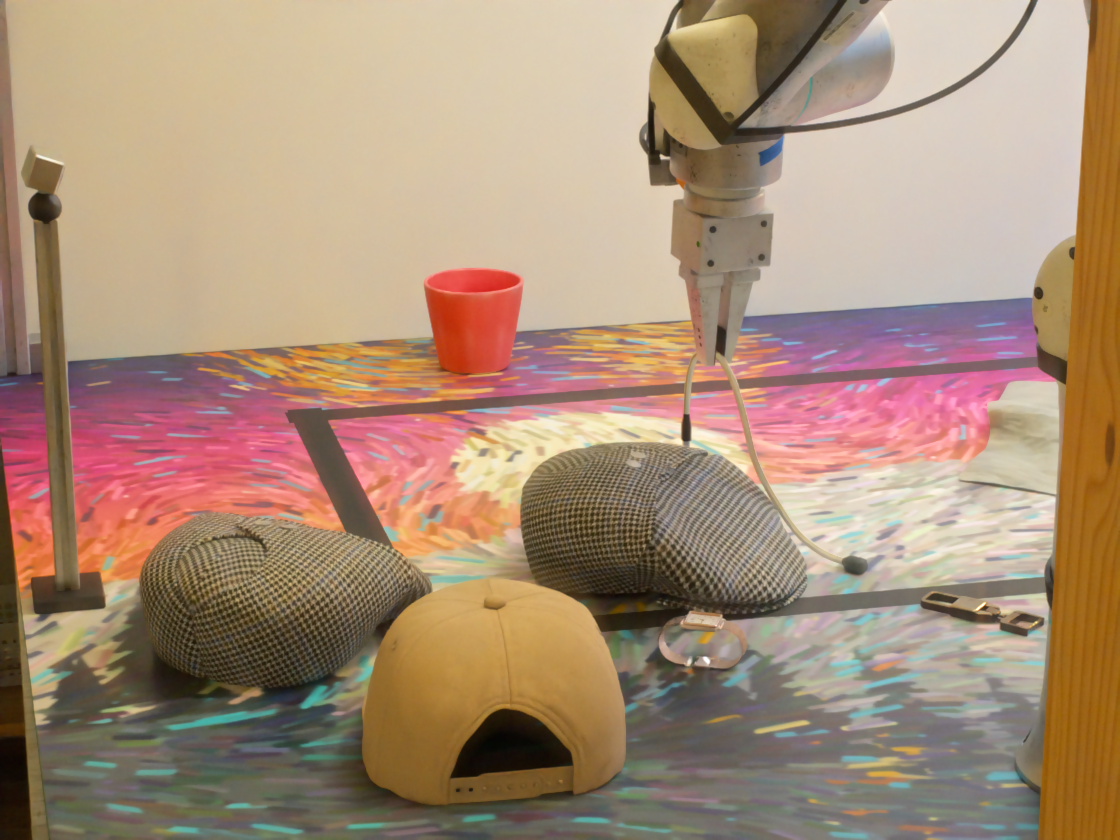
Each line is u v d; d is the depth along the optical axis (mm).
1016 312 3207
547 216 3093
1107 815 1268
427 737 1988
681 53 2167
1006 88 3174
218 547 2206
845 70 2234
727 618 2331
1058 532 1437
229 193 3001
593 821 1974
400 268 3072
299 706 2160
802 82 2155
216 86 2961
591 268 3125
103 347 3022
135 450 2738
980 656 2257
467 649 2005
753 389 2929
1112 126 1213
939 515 2568
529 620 2030
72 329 3007
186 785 2028
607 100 3067
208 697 2176
